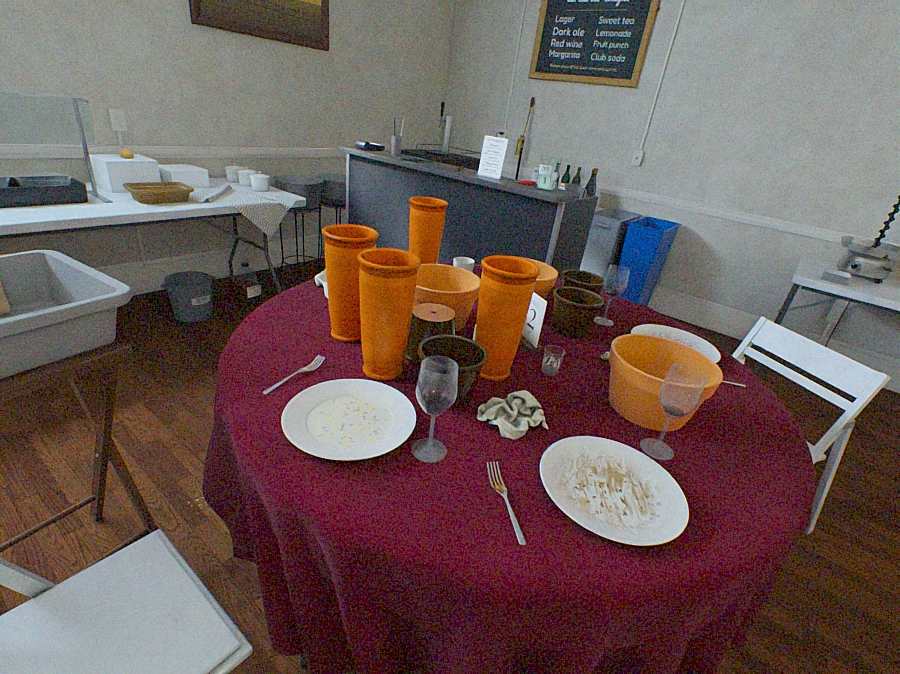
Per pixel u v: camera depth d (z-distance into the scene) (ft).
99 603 2.897
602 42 11.836
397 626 2.689
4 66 7.303
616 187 12.670
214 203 8.229
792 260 10.759
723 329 12.064
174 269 10.461
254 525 2.845
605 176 12.809
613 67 11.849
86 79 8.121
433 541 2.355
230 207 8.266
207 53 9.421
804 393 9.678
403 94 13.806
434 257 5.609
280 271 11.732
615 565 2.364
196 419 6.691
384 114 13.529
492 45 13.706
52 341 3.107
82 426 6.289
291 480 2.602
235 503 3.356
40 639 2.682
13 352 2.940
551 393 3.800
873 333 10.244
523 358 4.285
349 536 2.357
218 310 9.840
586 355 4.496
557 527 2.561
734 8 10.076
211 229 10.822
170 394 7.129
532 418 3.345
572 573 2.287
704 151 11.198
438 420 3.296
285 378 3.487
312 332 4.242
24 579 2.856
